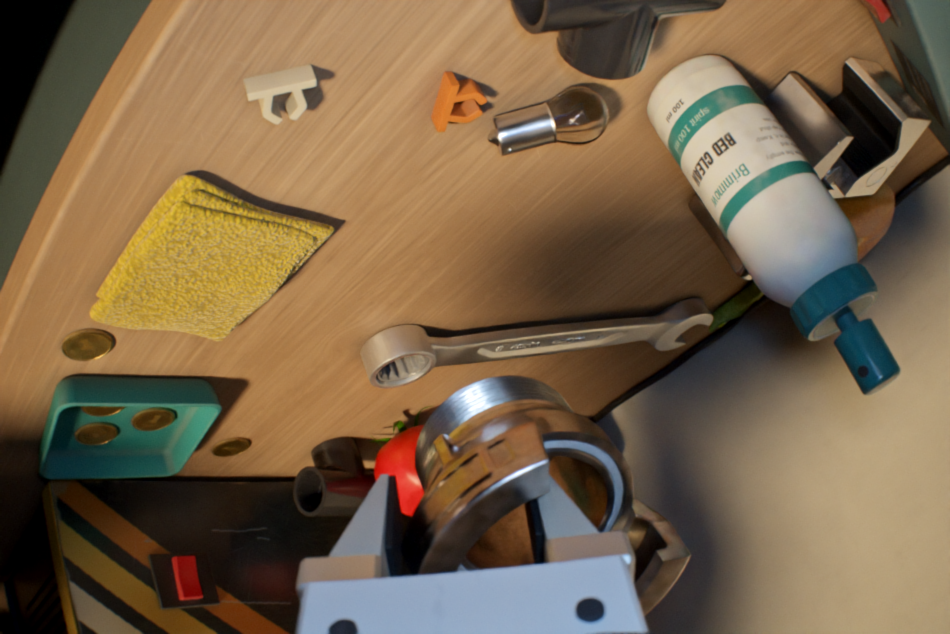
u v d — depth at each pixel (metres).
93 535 0.379
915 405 0.503
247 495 0.477
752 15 0.282
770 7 0.281
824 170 0.314
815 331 0.256
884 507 0.506
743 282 0.521
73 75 0.296
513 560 0.250
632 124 0.318
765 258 0.259
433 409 0.504
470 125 0.282
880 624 0.488
